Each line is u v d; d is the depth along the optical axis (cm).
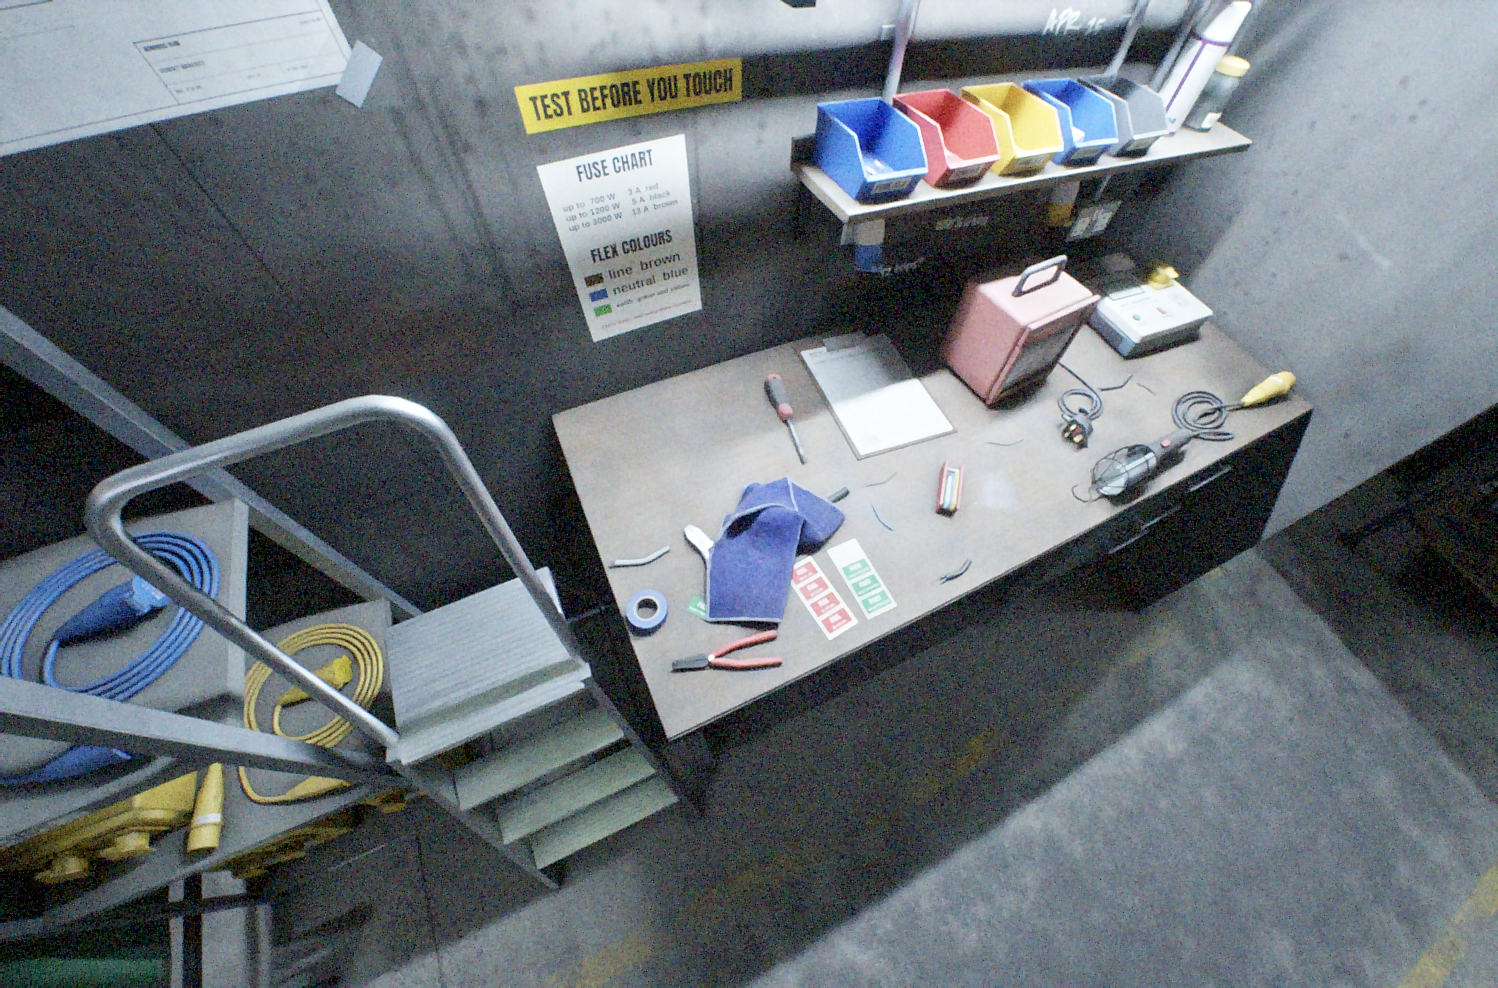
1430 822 150.1
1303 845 146.0
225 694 63.2
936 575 86.7
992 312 94.1
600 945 127.8
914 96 74.7
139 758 58.6
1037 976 128.3
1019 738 159.7
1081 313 94.9
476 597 92.7
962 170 72.8
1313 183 100.4
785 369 109.3
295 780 94.4
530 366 89.6
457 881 132.7
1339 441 112.3
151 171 48.5
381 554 108.6
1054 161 81.3
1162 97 82.3
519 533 124.8
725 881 136.8
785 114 74.1
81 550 71.9
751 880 137.3
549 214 71.0
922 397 106.8
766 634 78.9
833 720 160.2
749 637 78.6
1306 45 93.1
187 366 63.8
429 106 55.5
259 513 82.6
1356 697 170.7
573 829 124.6
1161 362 118.5
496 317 79.6
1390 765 158.9
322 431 47.8
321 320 67.6
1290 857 144.3
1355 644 181.2
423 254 67.5
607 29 57.1
